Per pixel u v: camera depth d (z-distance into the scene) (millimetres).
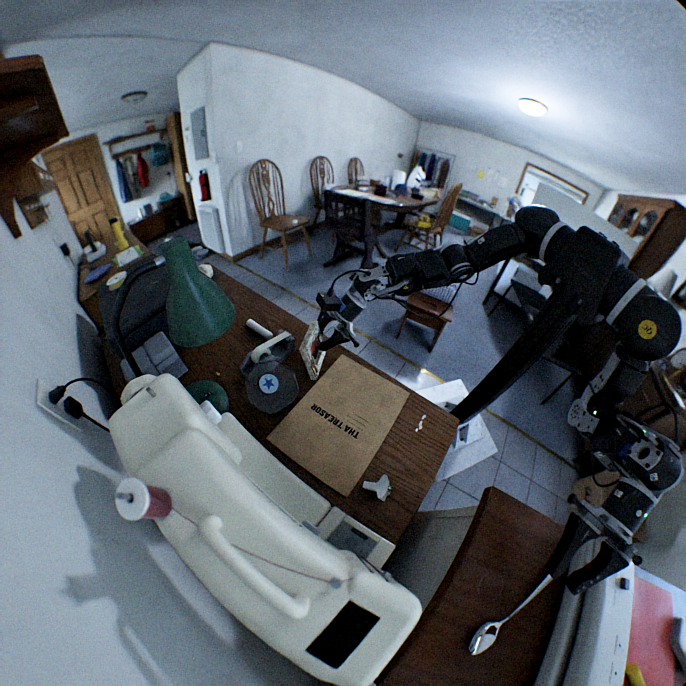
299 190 2475
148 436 175
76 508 124
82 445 217
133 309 443
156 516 107
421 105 2277
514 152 2700
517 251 367
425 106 2277
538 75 546
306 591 102
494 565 178
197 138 1391
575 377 1603
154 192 2623
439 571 214
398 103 2448
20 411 115
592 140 885
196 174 1768
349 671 58
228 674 76
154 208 2800
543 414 1314
